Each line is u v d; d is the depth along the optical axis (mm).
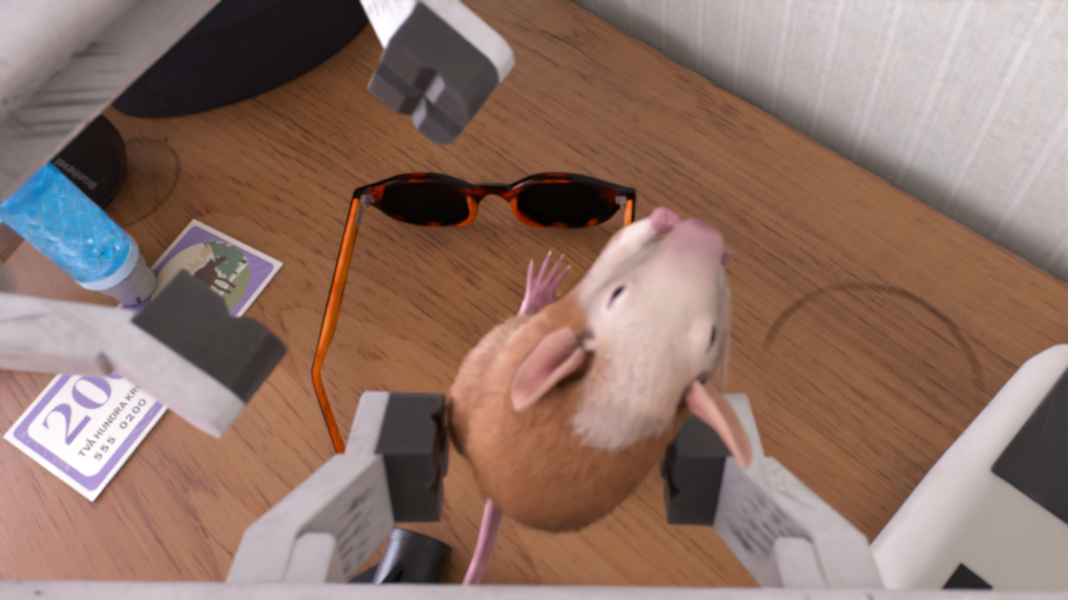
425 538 310
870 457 326
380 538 140
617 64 451
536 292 156
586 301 118
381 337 387
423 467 135
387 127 453
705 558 316
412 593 102
